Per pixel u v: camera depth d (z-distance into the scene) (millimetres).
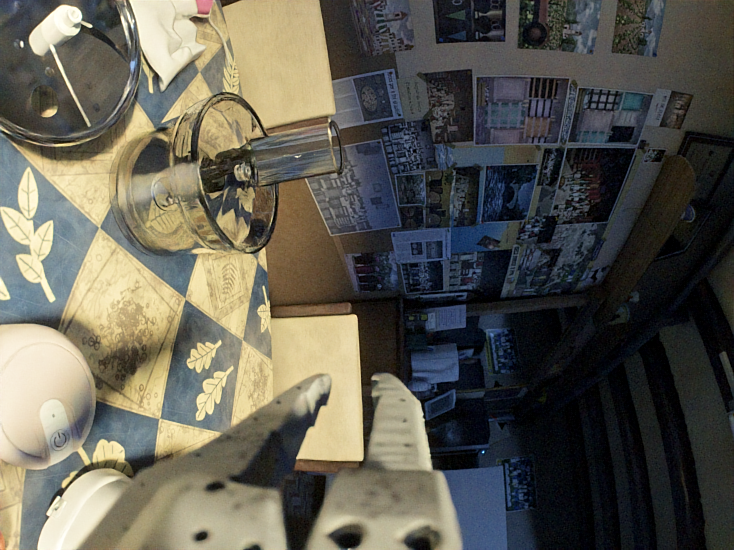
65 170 216
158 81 329
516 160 1030
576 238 1317
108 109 218
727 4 419
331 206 1247
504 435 3781
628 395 2361
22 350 109
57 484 171
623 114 820
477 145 998
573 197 1133
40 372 116
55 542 130
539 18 642
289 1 496
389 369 1507
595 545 2511
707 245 1258
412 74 822
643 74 695
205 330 429
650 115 798
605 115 838
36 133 148
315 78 568
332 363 632
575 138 927
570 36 663
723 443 1211
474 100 872
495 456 3652
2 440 87
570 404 3570
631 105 787
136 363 297
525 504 3206
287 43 537
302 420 96
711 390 1408
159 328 340
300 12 508
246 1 499
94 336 247
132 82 237
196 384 394
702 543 1069
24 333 114
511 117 902
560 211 1198
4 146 151
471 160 1049
